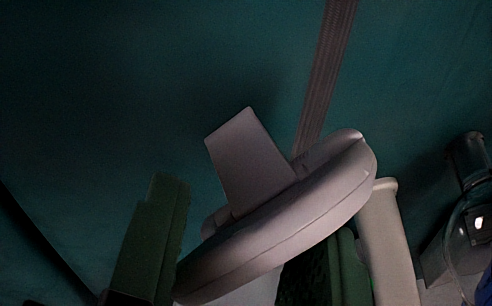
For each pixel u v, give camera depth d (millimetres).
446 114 248
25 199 269
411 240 436
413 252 475
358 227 299
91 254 350
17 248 343
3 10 150
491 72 219
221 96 211
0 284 401
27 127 209
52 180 252
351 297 109
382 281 271
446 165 304
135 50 179
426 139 269
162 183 121
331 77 207
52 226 301
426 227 411
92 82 191
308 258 131
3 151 222
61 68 181
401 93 226
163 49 181
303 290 126
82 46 173
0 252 334
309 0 169
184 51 184
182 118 220
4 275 379
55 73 183
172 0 161
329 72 203
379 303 267
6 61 172
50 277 413
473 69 215
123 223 308
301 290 129
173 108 213
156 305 92
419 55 202
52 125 211
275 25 178
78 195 269
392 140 264
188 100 210
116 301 87
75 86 191
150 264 99
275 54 192
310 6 171
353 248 124
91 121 213
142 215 110
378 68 207
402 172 301
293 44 188
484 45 199
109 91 197
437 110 243
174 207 115
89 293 534
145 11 164
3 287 409
